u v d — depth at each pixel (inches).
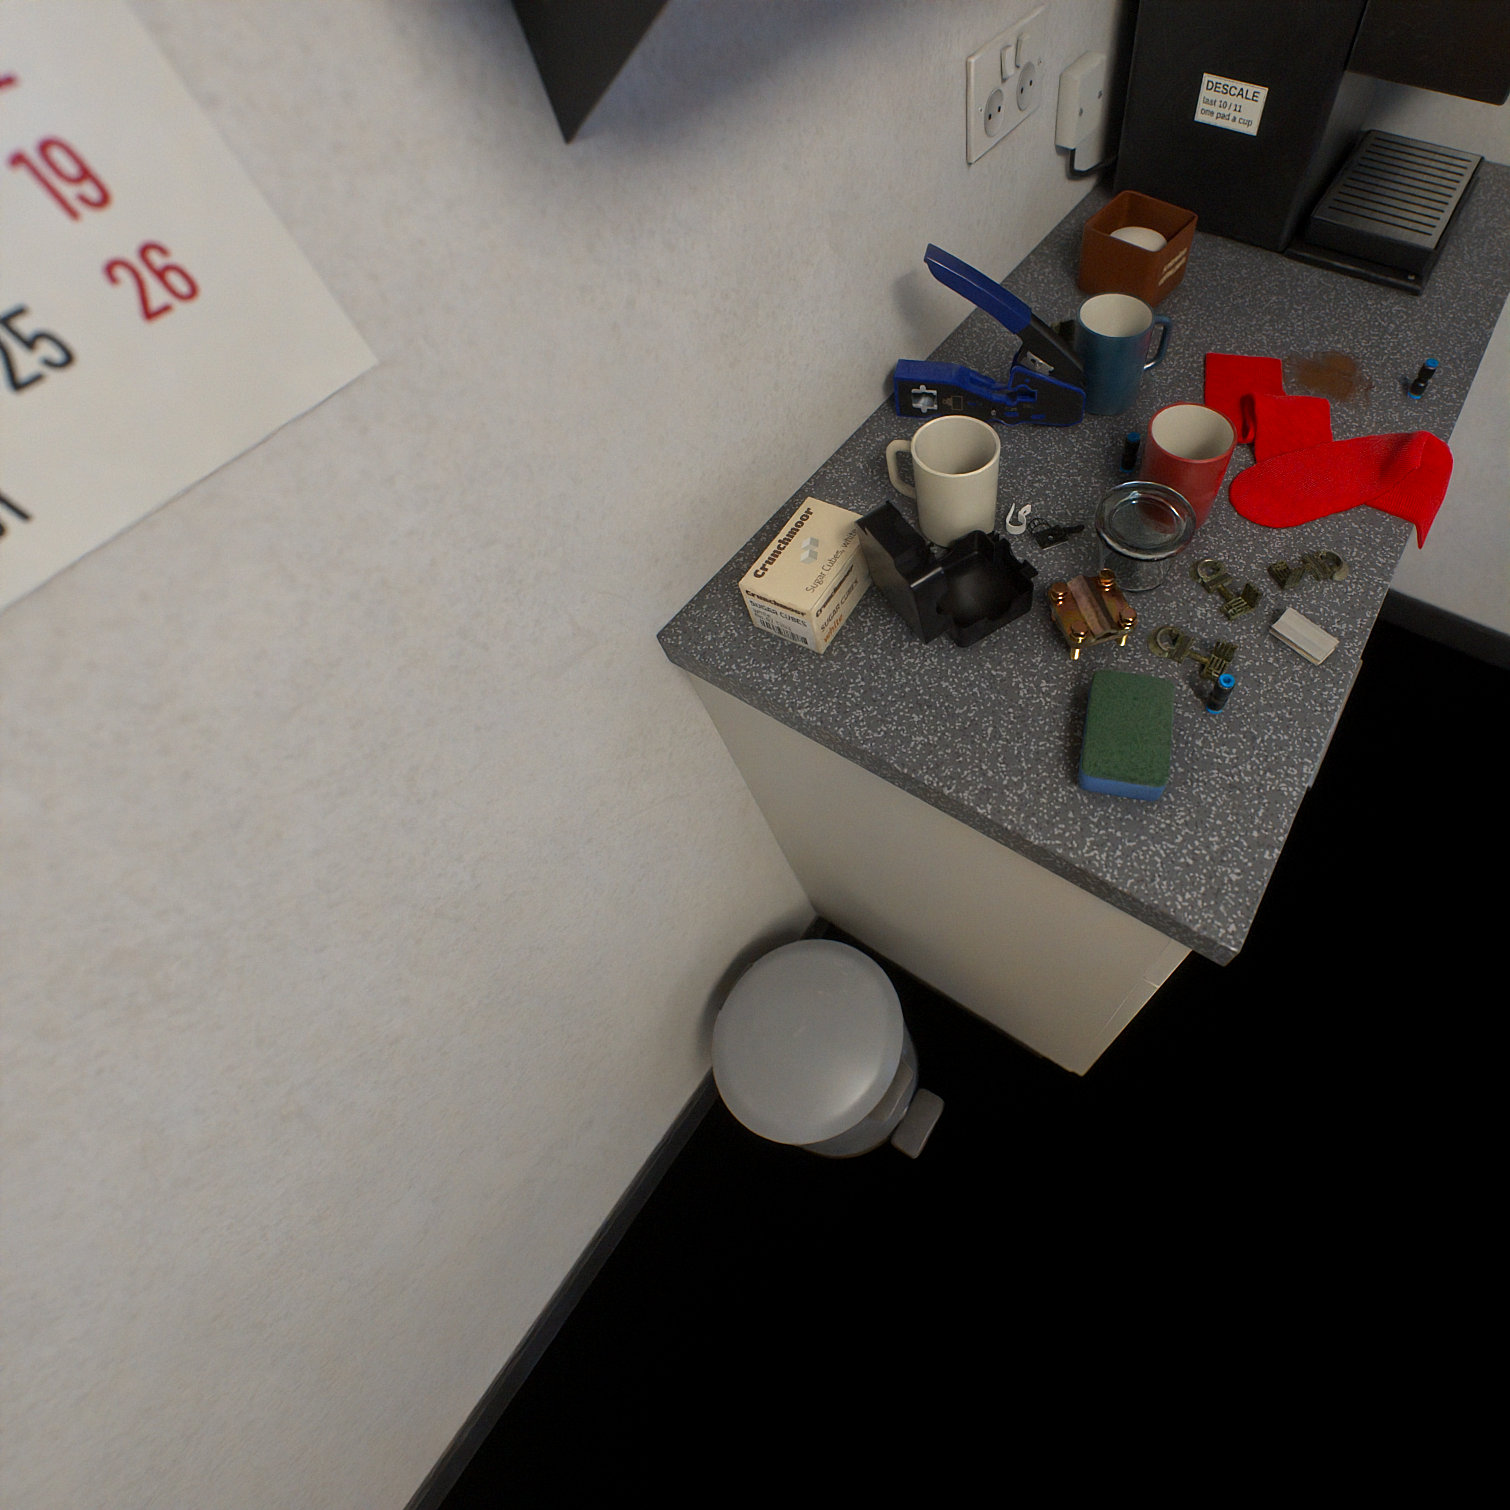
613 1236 47.02
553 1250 41.81
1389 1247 47.92
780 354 26.81
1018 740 25.23
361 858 21.09
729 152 21.50
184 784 16.56
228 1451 26.65
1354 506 30.28
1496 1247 47.90
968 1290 46.92
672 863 35.18
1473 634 68.42
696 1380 44.85
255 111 13.08
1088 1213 48.88
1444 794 63.29
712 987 44.95
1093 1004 34.92
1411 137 46.20
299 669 17.57
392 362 16.51
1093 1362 45.19
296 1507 31.54
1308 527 29.88
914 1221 48.70
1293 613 27.00
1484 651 69.12
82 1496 22.22
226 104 12.75
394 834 21.67
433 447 18.02
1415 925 57.92
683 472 25.25
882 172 27.30
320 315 15.00
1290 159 35.90
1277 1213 48.84
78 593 13.77
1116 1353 45.39
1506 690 68.29
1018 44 30.18
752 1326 46.09
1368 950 57.01
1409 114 45.49
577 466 21.64
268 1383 26.91
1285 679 26.38
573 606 23.69
